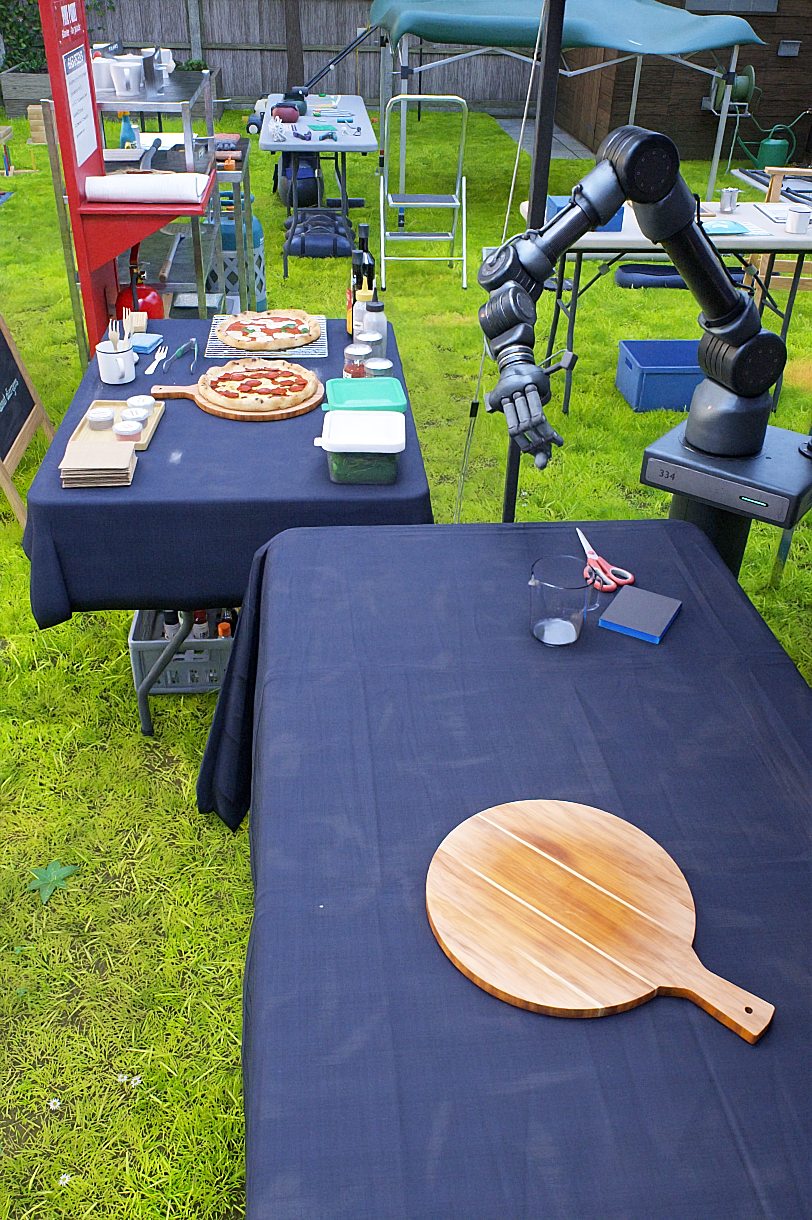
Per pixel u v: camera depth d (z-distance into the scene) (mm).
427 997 1060
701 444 2038
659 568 1790
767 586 3120
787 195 7714
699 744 1402
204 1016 1874
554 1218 881
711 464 2000
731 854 1236
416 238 5789
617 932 1114
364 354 2370
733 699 1487
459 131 10104
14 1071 1777
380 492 2006
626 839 1229
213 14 10442
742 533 2148
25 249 6129
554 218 1703
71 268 3361
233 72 10746
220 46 10576
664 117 8878
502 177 8224
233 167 4056
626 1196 898
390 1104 962
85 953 1985
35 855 2180
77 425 2237
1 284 5557
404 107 6237
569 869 1187
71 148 2736
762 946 1124
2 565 3165
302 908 1152
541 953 1089
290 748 1376
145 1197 1606
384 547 1828
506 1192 898
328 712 1440
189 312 4023
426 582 1733
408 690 1486
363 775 1335
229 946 2006
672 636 1617
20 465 3742
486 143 9496
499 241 6543
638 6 6441
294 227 5595
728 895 1182
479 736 1405
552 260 1720
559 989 1052
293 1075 985
